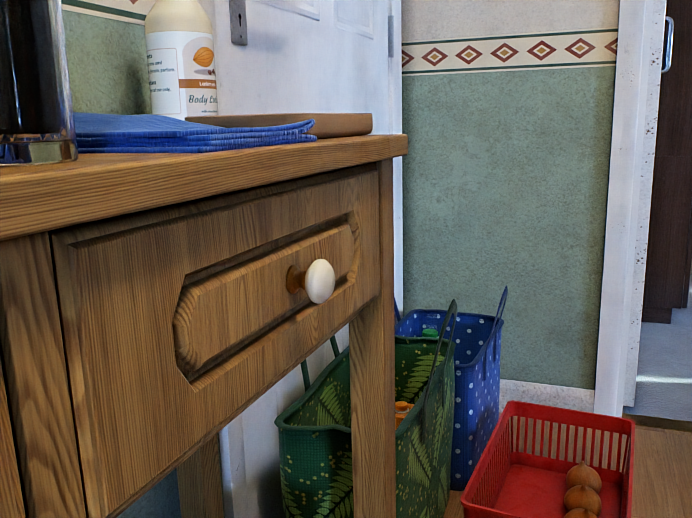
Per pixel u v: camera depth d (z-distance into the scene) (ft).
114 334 0.903
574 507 4.123
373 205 1.954
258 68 3.196
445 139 5.471
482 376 4.619
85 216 0.786
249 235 1.248
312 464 3.152
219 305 1.162
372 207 1.946
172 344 1.033
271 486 3.602
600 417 4.550
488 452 4.159
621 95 4.854
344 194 1.718
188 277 1.108
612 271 5.157
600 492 4.475
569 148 5.119
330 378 3.869
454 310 3.486
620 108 4.876
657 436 5.258
